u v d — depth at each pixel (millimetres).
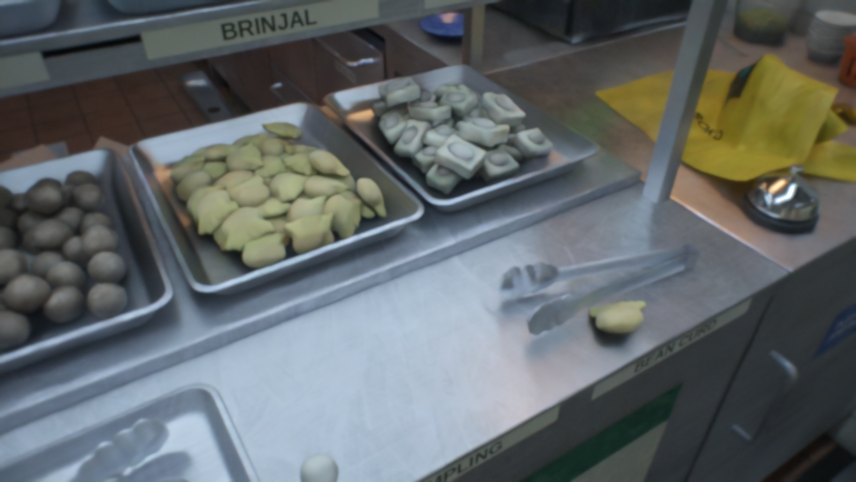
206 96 2975
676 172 757
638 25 1273
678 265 670
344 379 551
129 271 636
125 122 2767
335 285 627
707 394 764
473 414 522
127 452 454
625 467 743
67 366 540
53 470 471
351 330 598
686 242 712
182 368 559
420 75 965
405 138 795
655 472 824
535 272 616
